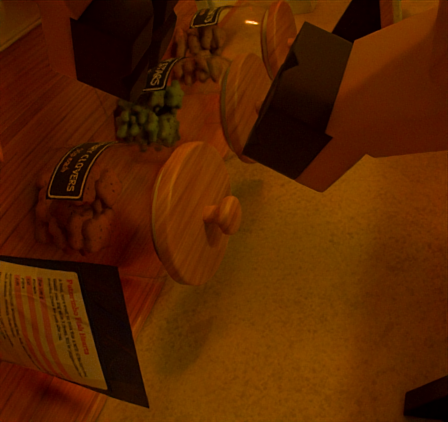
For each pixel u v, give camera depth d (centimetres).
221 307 50.5
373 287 47.0
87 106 51.0
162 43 7.2
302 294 48.9
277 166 6.9
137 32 5.7
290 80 6.0
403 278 46.7
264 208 60.9
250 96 49.1
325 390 40.1
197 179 38.2
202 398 42.7
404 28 5.7
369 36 6.2
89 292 30.1
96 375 32.8
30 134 43.3
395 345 41.4
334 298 47.4
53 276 30.5
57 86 46.4
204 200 39.5
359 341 42.8
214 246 41.9
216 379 43.9
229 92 45.9
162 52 7.6
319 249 53.0
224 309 50.2
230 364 44.8
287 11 62.0
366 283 47.6
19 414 42.3
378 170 60.5
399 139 5.2
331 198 58.9
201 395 43.0
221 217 37.4
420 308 43.5
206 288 53.2
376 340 42.4
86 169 38.4
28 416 43.5
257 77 51.0
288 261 53.0
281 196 61.8
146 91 49.9
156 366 46.8
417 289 45.2
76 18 5.5
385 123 5.0
